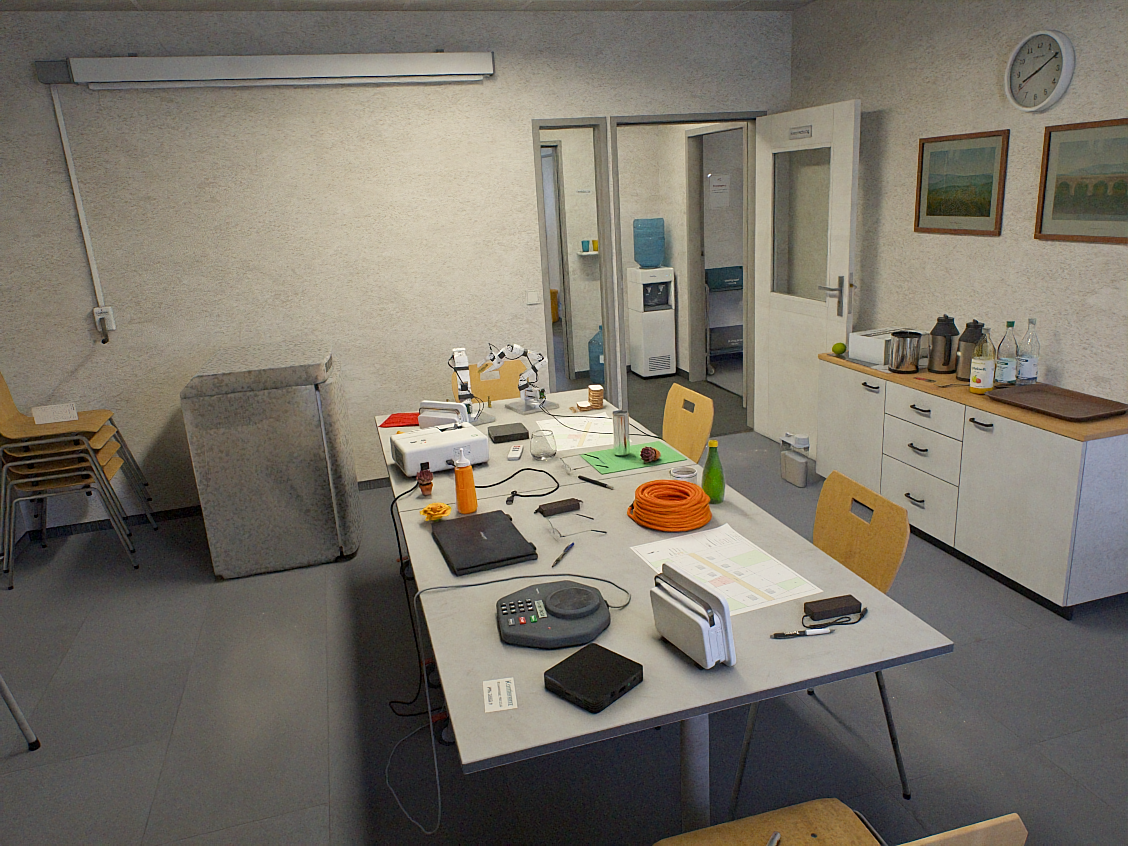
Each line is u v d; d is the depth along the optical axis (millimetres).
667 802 2253
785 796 2249
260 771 2475
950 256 3866
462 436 2828
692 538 2165
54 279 4080
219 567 3715
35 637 3348
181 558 4023
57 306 4114
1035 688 2644
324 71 4104
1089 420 2920
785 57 4890
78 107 3926
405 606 3419
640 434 3087
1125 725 2448
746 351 5921
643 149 6937
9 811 2370
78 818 2326
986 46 3499
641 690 1530
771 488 4464
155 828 2271
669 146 6745
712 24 4712
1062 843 2040
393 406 4740
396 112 4342
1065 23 3125
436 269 4612
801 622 1729
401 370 4701
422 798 2323
